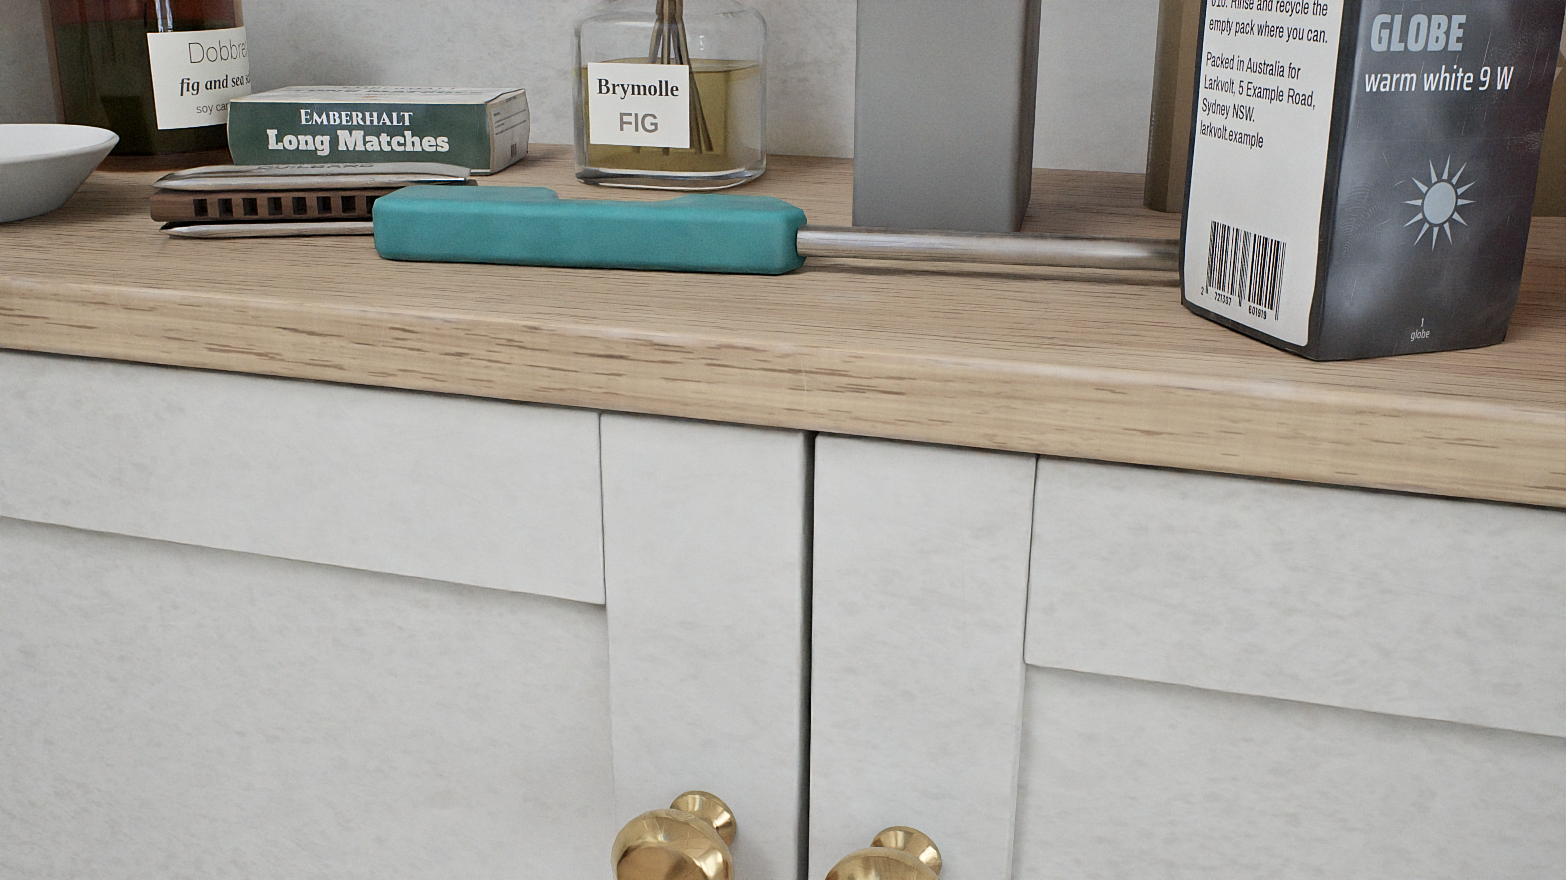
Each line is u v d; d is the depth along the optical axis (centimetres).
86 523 45.0
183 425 42.7
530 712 43.2
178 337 40.9
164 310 40.8
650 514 39.0
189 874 49.6
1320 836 37.1
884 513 37.0
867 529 37.3
